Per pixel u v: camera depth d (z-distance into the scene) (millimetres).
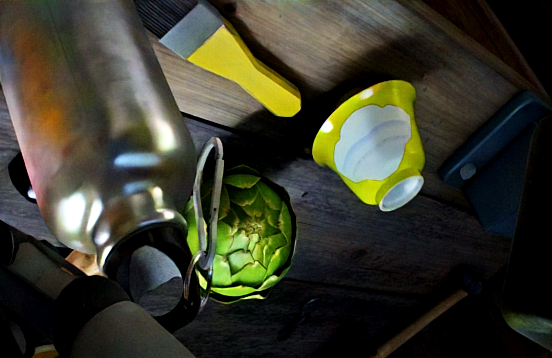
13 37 383
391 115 687
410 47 718
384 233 990
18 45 380
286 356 1155
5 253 229
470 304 1437
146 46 389
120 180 351
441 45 737
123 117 353
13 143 587
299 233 891
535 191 105
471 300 1437
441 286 1229
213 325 970
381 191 688
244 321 1000
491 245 1195
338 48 674
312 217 877
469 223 1090
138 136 352
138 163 352
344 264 1005
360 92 684
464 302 1444
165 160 359
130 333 206
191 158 374
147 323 211
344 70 701
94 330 208
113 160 348
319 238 921
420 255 1096
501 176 917
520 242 105
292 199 829
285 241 690
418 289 1192
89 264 704
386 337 1270
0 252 230
